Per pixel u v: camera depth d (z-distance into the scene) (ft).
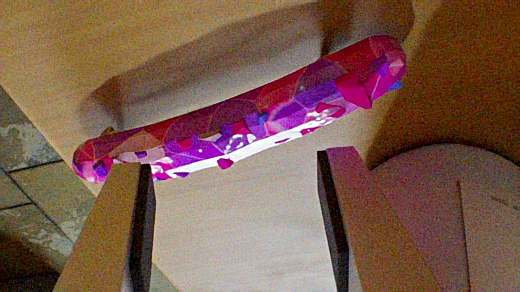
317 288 0.843
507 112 0.626
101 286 0.418
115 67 0.620
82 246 0.451
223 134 0.583
